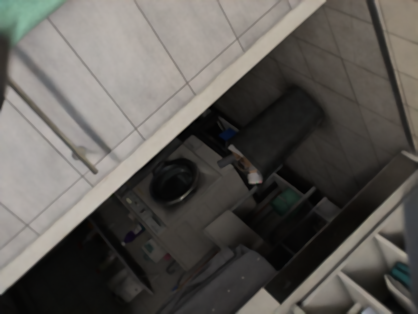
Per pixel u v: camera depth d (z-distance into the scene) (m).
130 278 5.021
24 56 1.409
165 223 4.647
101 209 5.963
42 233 1.668
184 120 1.763
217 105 5.088
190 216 4.711
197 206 4.704
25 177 1.562
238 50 1.773
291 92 3.227
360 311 2.882
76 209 1.689
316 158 3.960
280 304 2.562
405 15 1.989
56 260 5.806
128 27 1.529
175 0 1.571
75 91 1.528
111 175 1.704
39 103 1.487
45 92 1.482
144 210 4.790
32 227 1.647
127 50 1.559
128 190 5.073
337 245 2.620
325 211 4.448
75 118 1.565
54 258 5.834
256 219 5.108
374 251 2.737
